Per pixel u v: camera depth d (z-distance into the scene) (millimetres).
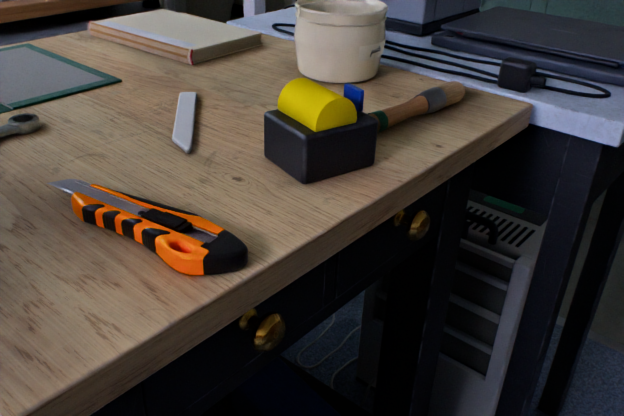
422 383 899
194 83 744
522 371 910
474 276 1023
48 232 447
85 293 387
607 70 783
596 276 1099
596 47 837
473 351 1105
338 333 1487
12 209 473
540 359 894
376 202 507
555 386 1244
